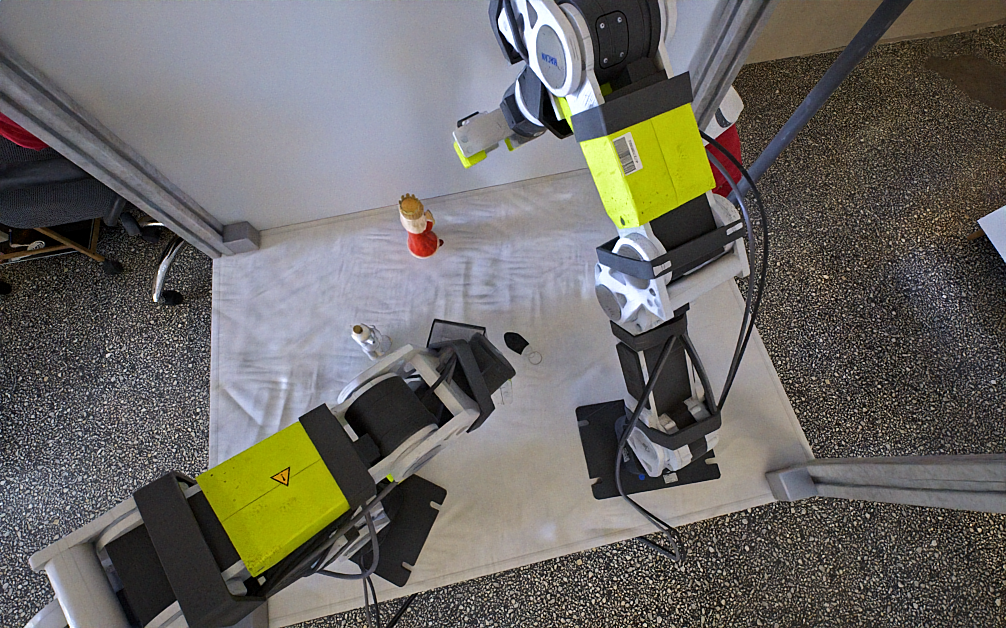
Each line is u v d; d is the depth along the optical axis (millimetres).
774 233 1624
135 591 214
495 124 418
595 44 247
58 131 450
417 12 447
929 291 1535
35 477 1343
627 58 263
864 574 1231
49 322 1524
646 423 442
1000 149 1751
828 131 1791
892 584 1221
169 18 403
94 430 1392
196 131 520
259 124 530
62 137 456
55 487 1332
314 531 276
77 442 1379
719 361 636
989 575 1227
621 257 304
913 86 1873
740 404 614
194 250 1621
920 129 1790
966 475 359
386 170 654
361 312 668
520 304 671
